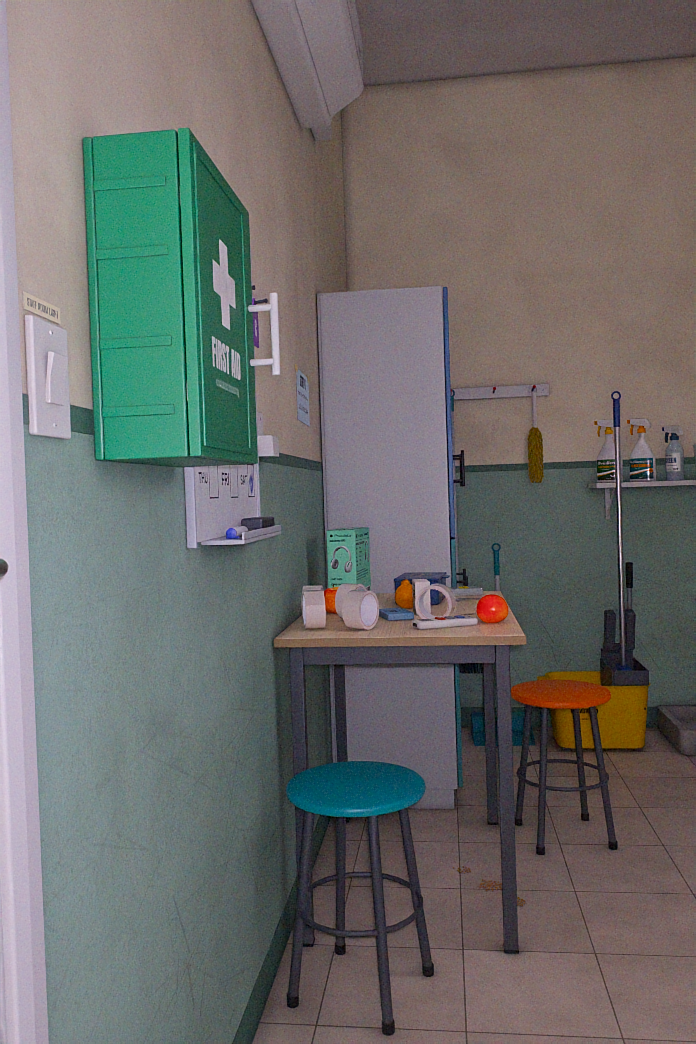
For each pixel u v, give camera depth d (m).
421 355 2.787
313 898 2.224
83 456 0.961
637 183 3.640
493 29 3.337
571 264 3.681
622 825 2.633
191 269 0.971
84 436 0.965
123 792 1.047
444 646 1.939
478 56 3.541
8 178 0.786
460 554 3.767
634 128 3.636
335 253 3.408
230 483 1.568
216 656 1.483
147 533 1.159
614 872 2.316
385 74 3.667
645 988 1.778
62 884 0.877
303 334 2.545
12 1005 0.762
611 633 3.501
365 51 3.470
